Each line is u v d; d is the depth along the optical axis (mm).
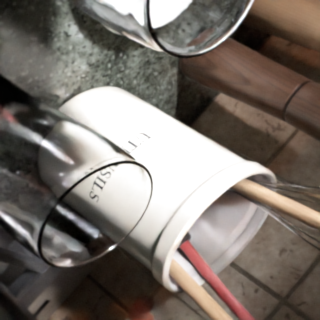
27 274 472
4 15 339
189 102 552
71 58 401
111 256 545
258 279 486
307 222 337
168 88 512
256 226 444
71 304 539
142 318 507
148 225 360
